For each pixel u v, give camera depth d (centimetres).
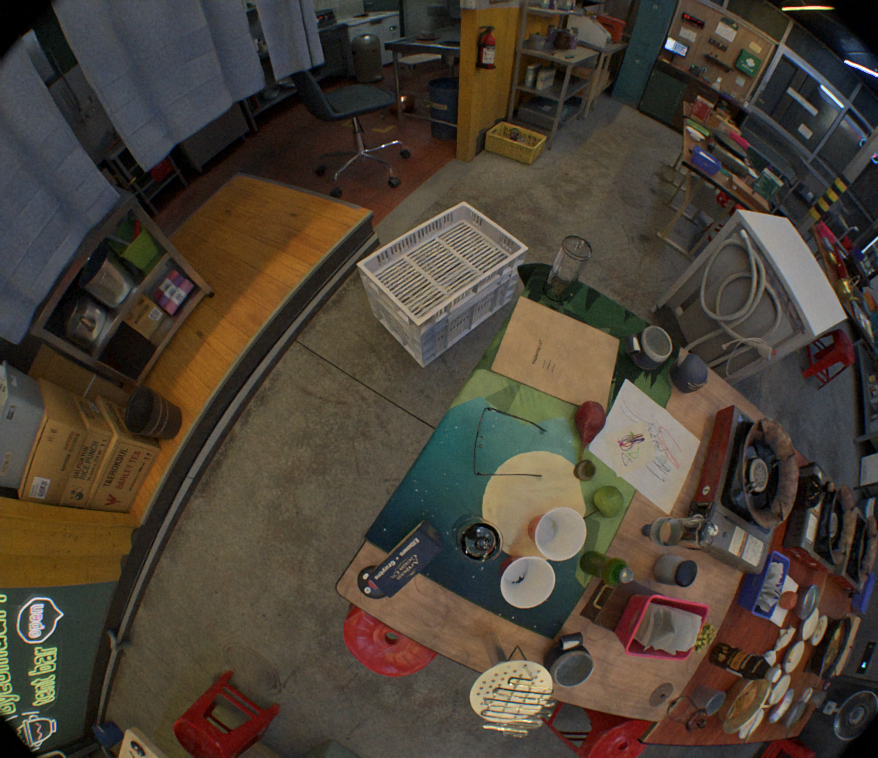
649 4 133.1
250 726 74.2
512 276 142.7
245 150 235.1
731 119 207.4
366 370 154.9
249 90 68.8
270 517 131.5
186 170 235.2
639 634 41.8
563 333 75.5
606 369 72.5
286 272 144.1
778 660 40.7
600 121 252.7
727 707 35.9
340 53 256.2
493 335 160.8
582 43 171.7
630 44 198.8
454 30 168.2
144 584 110.8
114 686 79.1
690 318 136.4
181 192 219.5
